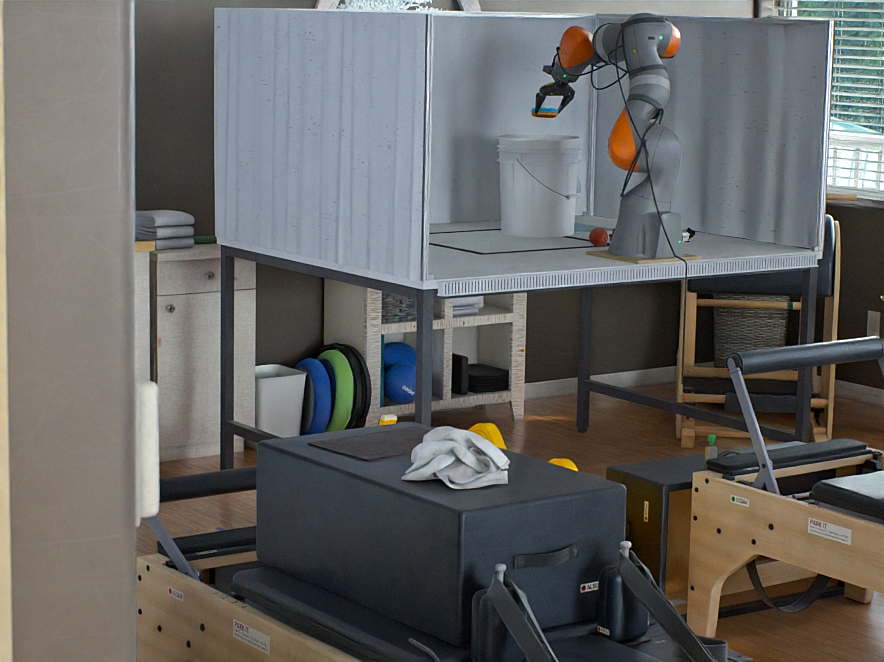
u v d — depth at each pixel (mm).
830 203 9222
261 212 7004
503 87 7948
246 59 7009
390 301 8141
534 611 4019
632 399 8075
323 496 4255
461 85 7847
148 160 7790
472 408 8817
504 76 7942
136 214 7645
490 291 6375
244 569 4799
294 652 4153
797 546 5347
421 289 6290
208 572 4775
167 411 7599
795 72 7281
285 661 4185
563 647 3933
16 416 1337
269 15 6868
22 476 1346
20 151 1312
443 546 3926
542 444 8131
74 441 1365
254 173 7035
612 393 8174
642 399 8025
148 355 7394
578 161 7512
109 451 1381
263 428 7883
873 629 5793
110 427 1379
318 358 8156
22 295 1327
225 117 7176
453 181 7884
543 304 9019
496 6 8638
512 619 3796
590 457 7916
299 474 4325
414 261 6263
